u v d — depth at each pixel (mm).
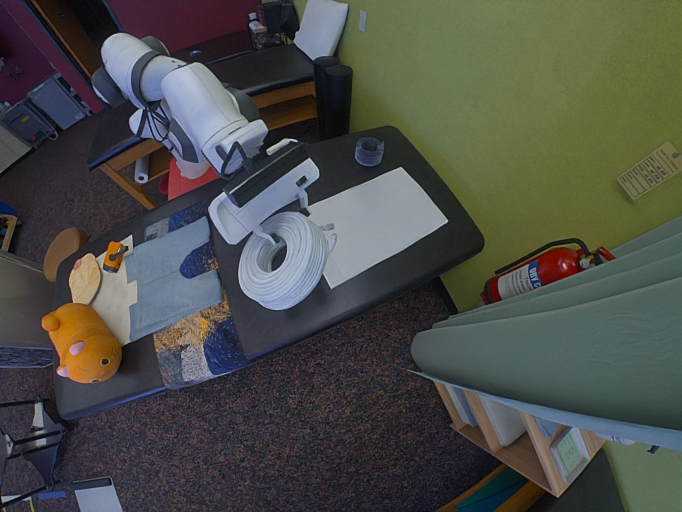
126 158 1087
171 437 1009
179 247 699
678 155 191
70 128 2406
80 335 424
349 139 924
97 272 641
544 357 292
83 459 834
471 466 985
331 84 961
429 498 916
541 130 475
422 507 893
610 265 292
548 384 277
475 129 697
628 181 308
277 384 1199
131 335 565
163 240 697
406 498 923
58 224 1604
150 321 586
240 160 290
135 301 624
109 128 1047
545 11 292
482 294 789
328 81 954
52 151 2176
